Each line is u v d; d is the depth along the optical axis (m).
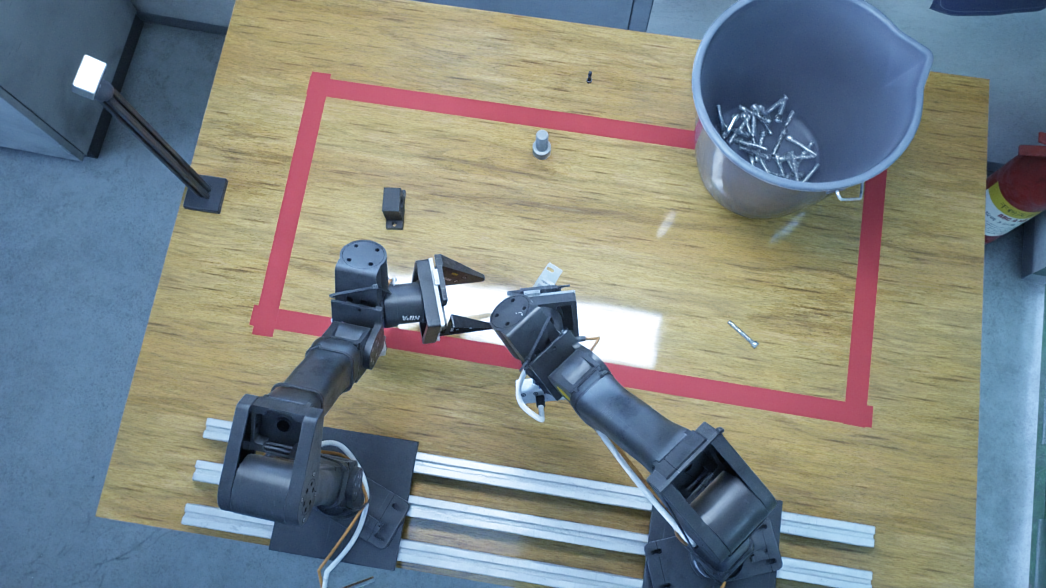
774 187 1.191
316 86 1.488
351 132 1.466
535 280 1.398
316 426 0.893
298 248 1.416
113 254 2.244
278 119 1.474
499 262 1.407
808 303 1.384
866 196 1.427
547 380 1.097
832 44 1.293
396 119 1.471
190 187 1.384
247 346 1.377
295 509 0.885
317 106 1.478
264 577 2.042
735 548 0.895
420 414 1.347
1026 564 2.030
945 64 1.863
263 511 0.891
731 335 1.372
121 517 1.314
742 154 1.442
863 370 1.356
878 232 1.411
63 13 2.048
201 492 1.322
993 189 2.009
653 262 1.404
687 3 1.837
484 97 1.479
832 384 1.351
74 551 2.062
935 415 1.338
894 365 1.358
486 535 1.301
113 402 2.149
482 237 1.417
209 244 1.420
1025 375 2.139
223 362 1.371
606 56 1.496
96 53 2.207
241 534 1.306
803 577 1.252
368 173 1.448
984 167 1.437
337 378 1.009
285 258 1.412
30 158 2.313
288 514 0.888
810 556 1.289
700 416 1.342
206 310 1.392
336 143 1.462
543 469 1.324
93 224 2.265
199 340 1.380
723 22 1.206
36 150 2.224
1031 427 2.108
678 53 1.496
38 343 2.188
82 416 2.141
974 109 1.463
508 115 1.470
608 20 1.959
